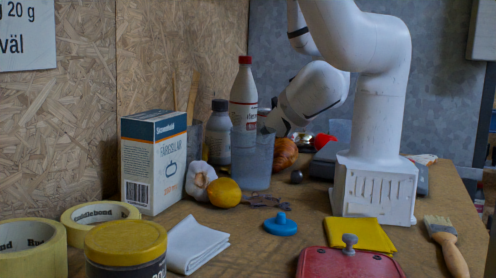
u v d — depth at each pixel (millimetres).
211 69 1123
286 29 1325
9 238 506
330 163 879
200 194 728
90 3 656
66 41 616
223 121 940
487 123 1194
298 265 518
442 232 636
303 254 543
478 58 1090
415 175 671
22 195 568
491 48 1077
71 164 652
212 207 723
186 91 997
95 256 405
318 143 1075
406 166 711
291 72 1342
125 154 674
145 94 830
